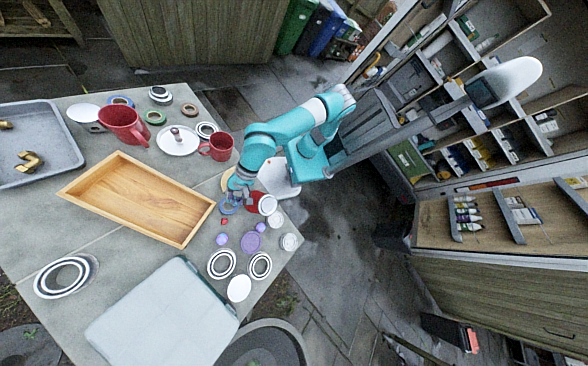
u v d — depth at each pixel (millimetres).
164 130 463
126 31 967
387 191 2669
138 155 418
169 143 466
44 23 898
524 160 1235
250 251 434
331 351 1191
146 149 433
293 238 527
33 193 295
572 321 1126
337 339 1253
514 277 1324
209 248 425
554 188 970
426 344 1777
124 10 881
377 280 1745
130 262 335
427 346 1773
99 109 335
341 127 782
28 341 563
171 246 384
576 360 2410
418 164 1821
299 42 2575
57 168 325
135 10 912
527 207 1000
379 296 1672
